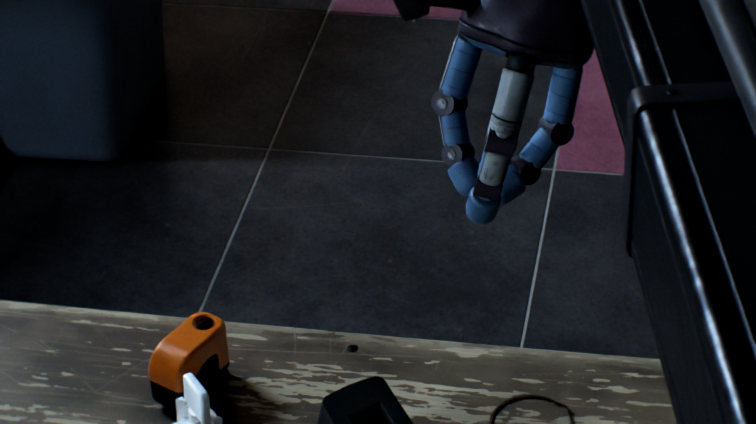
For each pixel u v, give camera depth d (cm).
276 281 274.1
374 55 330.8
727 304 59.7
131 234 285.7
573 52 107.2
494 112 107.1
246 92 321.2
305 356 136.2
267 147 305.8
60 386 134.0
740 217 63.9
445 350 136.2
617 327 262.0
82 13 283.9
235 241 283.2
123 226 287.6
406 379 133.5
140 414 131.1
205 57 332.3
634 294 268.4
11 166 303.6
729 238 62.9
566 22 106.4
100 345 138.0
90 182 298.6
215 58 331.9
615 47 80.4
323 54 331.7
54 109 297.4
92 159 303.2
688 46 75.8
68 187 297.6
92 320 140.7
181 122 313.5
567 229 283.0
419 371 134.3
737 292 60.3
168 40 338.3
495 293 269.8
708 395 59.1
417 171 298.1
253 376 134.4
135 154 305.4
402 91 319.7
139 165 302.4
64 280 276.0
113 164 303.0
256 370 135.0
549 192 291.9
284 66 328.5
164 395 129.9
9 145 304.0
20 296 272.9
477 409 130.5
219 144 307.2
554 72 112.5
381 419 123.5
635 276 272.1
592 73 322.9
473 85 320.6
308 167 300.2
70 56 289.8
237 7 348.6
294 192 294.1
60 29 286.6
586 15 89.4
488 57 328.8
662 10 78.5
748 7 342.0
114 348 137.7
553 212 287.0
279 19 343.6
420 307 267.6
